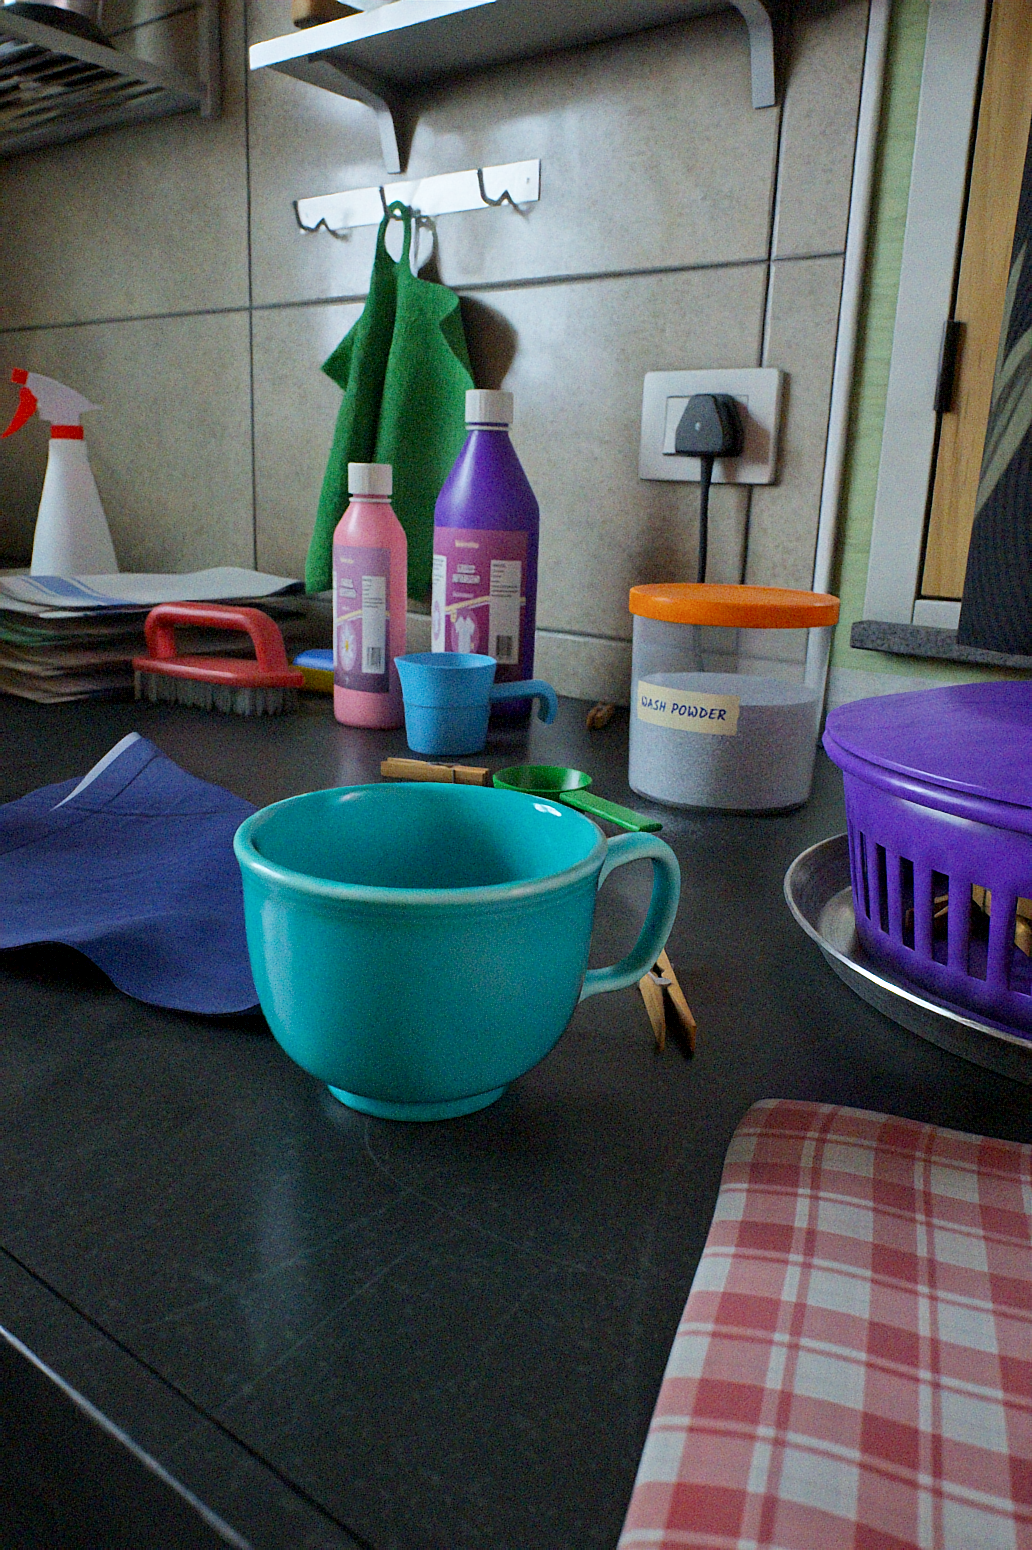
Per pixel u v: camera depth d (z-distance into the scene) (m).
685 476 0.927
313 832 0.396
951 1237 0.299
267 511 1.256
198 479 1.319
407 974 0.315
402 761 0.762
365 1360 0.258
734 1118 0.362
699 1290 0.280
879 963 0.471
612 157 0.929
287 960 0.327
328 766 0.777
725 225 0.880
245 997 0.427
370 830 0.411
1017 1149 0.343
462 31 0.910
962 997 0.427
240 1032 0.406
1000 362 0.665
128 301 1.342
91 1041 0.396
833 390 0.852
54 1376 0.251
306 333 1.173
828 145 0.823
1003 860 0.397
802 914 0.473
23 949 0.469
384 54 0.966
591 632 1.020
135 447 1.381
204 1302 0.274
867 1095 0.379
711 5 0.843
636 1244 0.301
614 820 0.573
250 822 0.363
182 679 0.951
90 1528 0.250
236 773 0.751
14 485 1.561
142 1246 0.293
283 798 0.698
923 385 0.814
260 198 1.181
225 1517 0.218
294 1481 0.226
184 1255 0.290
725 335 0.895
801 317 0.856
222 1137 0.342
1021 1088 0.387
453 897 0.308
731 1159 0.335
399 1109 0.352
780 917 0.533
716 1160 0.339
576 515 1.009
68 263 1.401
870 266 0.827
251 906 0.339
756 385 0.877
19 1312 0.268
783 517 0.891
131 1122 0.348
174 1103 0.359
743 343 0.887
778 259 0.860
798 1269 0.283
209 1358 0.257
